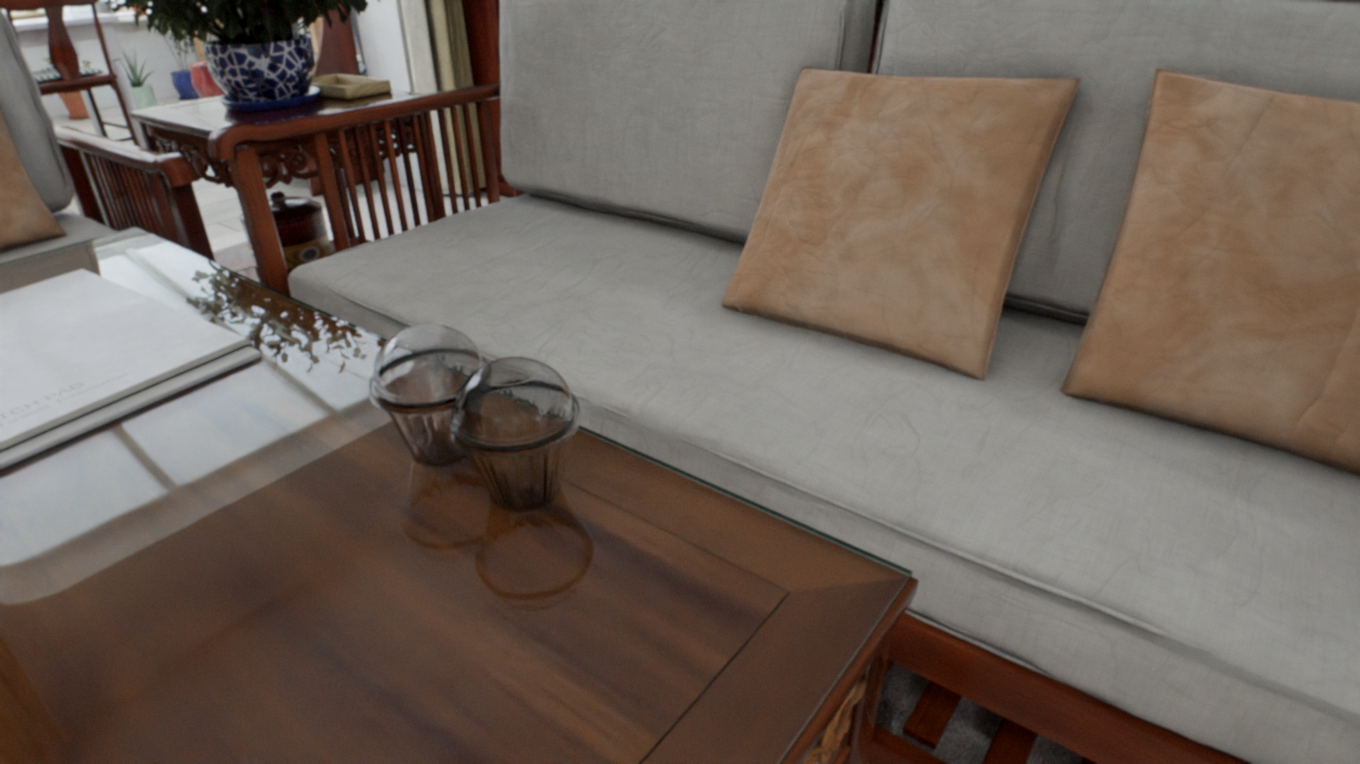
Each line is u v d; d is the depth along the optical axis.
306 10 1.644
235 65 1.634
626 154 1.549
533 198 1.809
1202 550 0.738
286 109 1.709
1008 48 1.076
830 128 1.168
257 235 1.432
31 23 3.639
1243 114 0.867
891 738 0.957
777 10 1.277
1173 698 0.676
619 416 1.006
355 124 1.518
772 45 1.295
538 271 1.384
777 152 1.238
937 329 1.035
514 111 1.704
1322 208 0.817
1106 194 1.060
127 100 4.105
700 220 1.494
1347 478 0.842
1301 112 0.844
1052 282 1.136
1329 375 0.822
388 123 1.594
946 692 0.992
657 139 1.487
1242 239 0.858
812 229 1.143
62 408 0.716
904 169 1.074
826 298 1.128
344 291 1.358
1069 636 0.720
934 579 0.789
